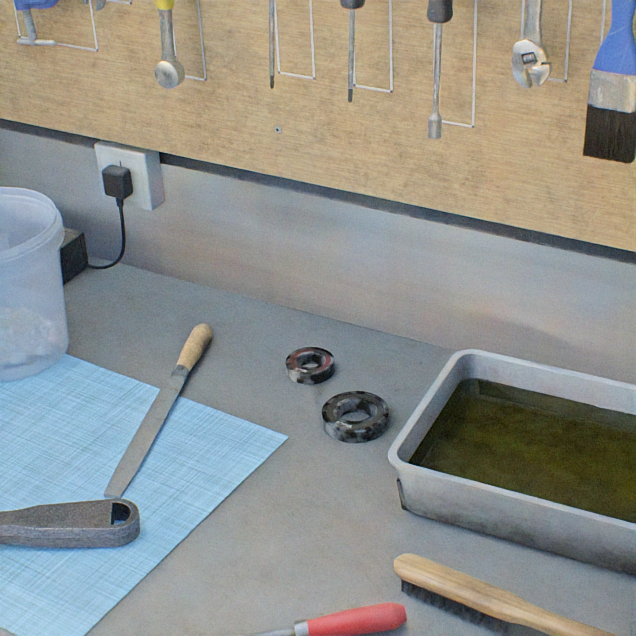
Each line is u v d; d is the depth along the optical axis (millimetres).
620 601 1237
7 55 1691
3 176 2087
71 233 1791
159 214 1958
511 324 1738
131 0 1542
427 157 1450
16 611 1257
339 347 1627
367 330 1657
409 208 1543
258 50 1489
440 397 1426
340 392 1545
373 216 1759
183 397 1550
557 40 1301
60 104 1689
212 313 1707
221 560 1308
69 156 1989
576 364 1719
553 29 1297
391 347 1622
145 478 1421
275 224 1853
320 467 1427
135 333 1674
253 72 1508
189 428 1494
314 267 1859
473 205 1453
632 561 1249
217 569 1297
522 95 1352
